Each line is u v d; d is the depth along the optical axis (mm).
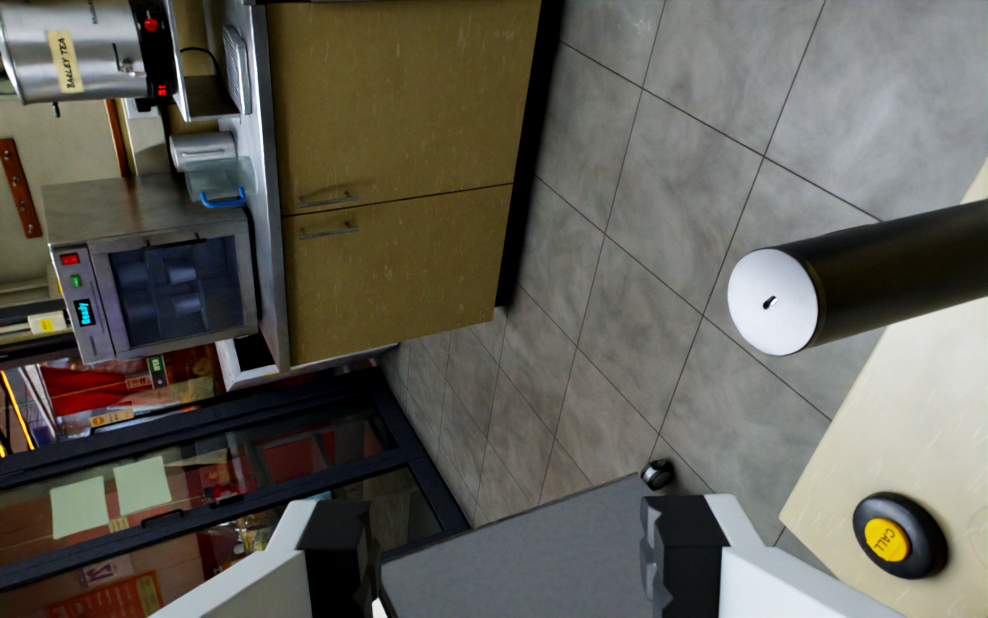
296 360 2266
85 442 3585
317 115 1828
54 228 1976
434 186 2108
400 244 2177
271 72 1719
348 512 122
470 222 2246
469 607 1612
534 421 2626
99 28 1724
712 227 1666
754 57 1480
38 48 1681
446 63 1900
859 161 1327
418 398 3705
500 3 1870
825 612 93
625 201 1920
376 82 1846
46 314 2400
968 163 1172
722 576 108
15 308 2407
